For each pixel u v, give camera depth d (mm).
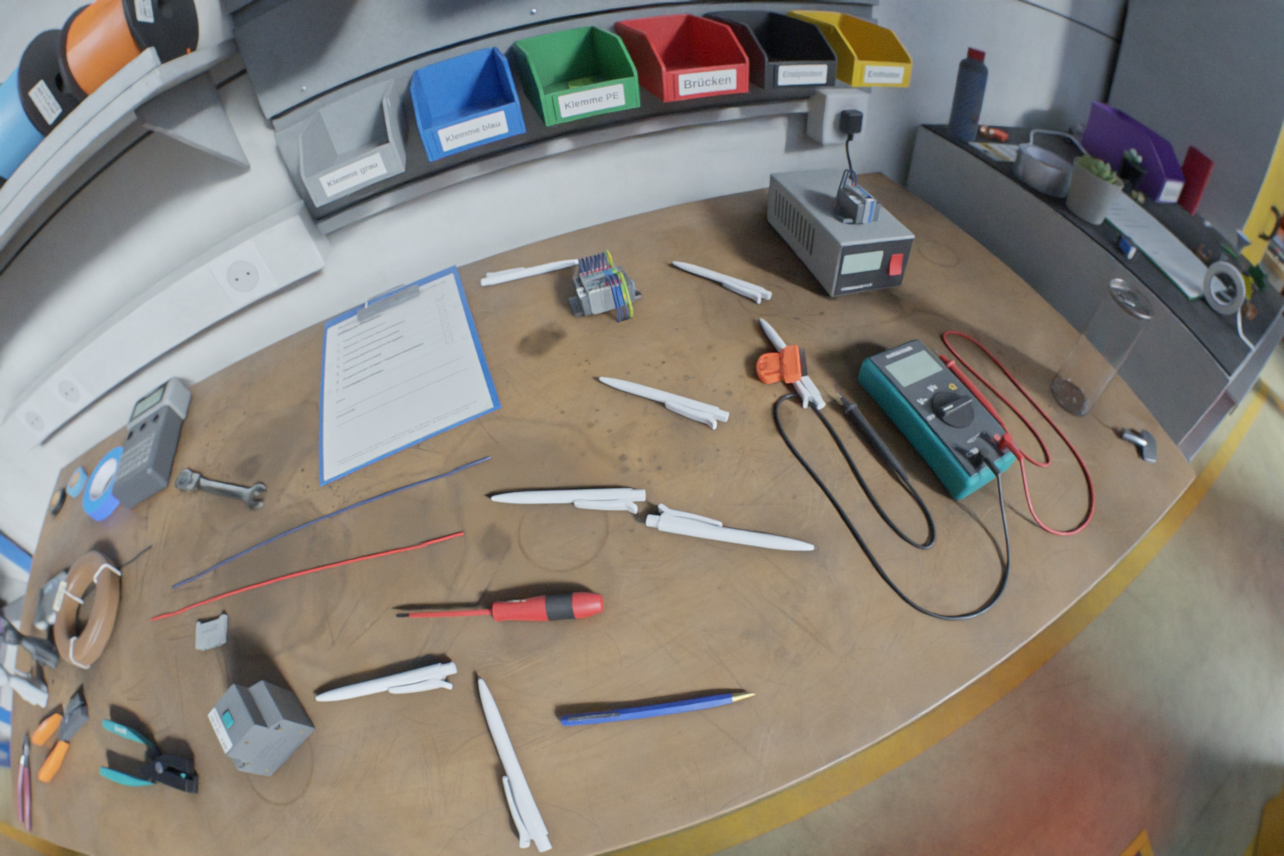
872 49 544
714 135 719
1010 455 395
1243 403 1377
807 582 389
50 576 440
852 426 475
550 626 389
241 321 658
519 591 409
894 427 469
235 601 415
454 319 631
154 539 471
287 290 660
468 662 375
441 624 395
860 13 569
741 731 327
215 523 478
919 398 441
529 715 347
